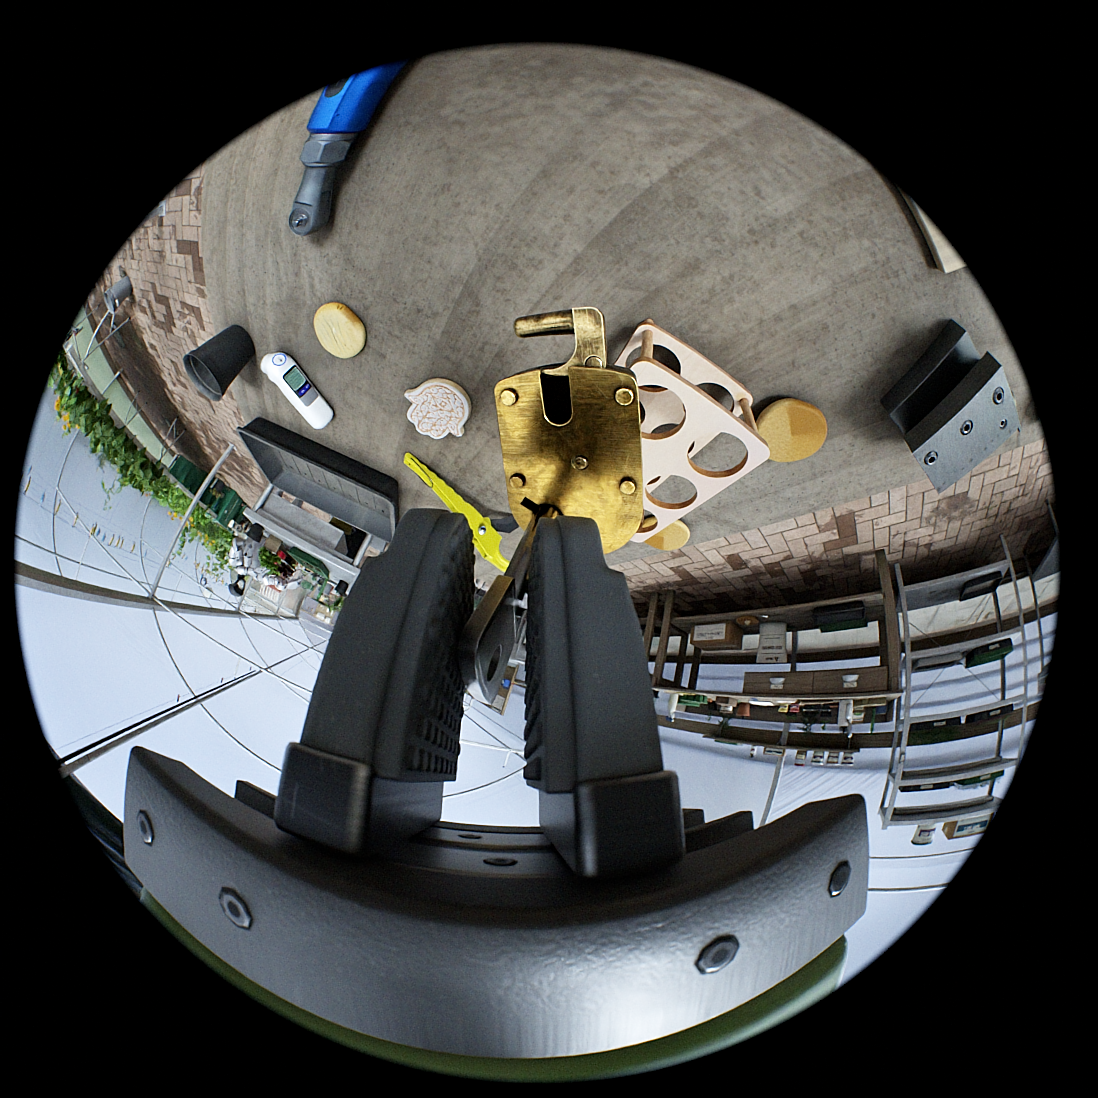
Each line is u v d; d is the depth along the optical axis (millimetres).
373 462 437
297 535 1188
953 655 498
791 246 66
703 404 132
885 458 145
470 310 185
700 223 83
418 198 93
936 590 734
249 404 340
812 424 159
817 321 100
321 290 163
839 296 74
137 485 1443
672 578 2210
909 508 707
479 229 120
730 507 302
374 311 190
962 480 369
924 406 74
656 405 202
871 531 965
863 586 1347
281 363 228
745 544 1530
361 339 213
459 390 263
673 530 359
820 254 58
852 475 184
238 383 288
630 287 142
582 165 67
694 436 153
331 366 258
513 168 74
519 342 207
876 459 153
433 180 81
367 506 609
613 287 146
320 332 199
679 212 82
